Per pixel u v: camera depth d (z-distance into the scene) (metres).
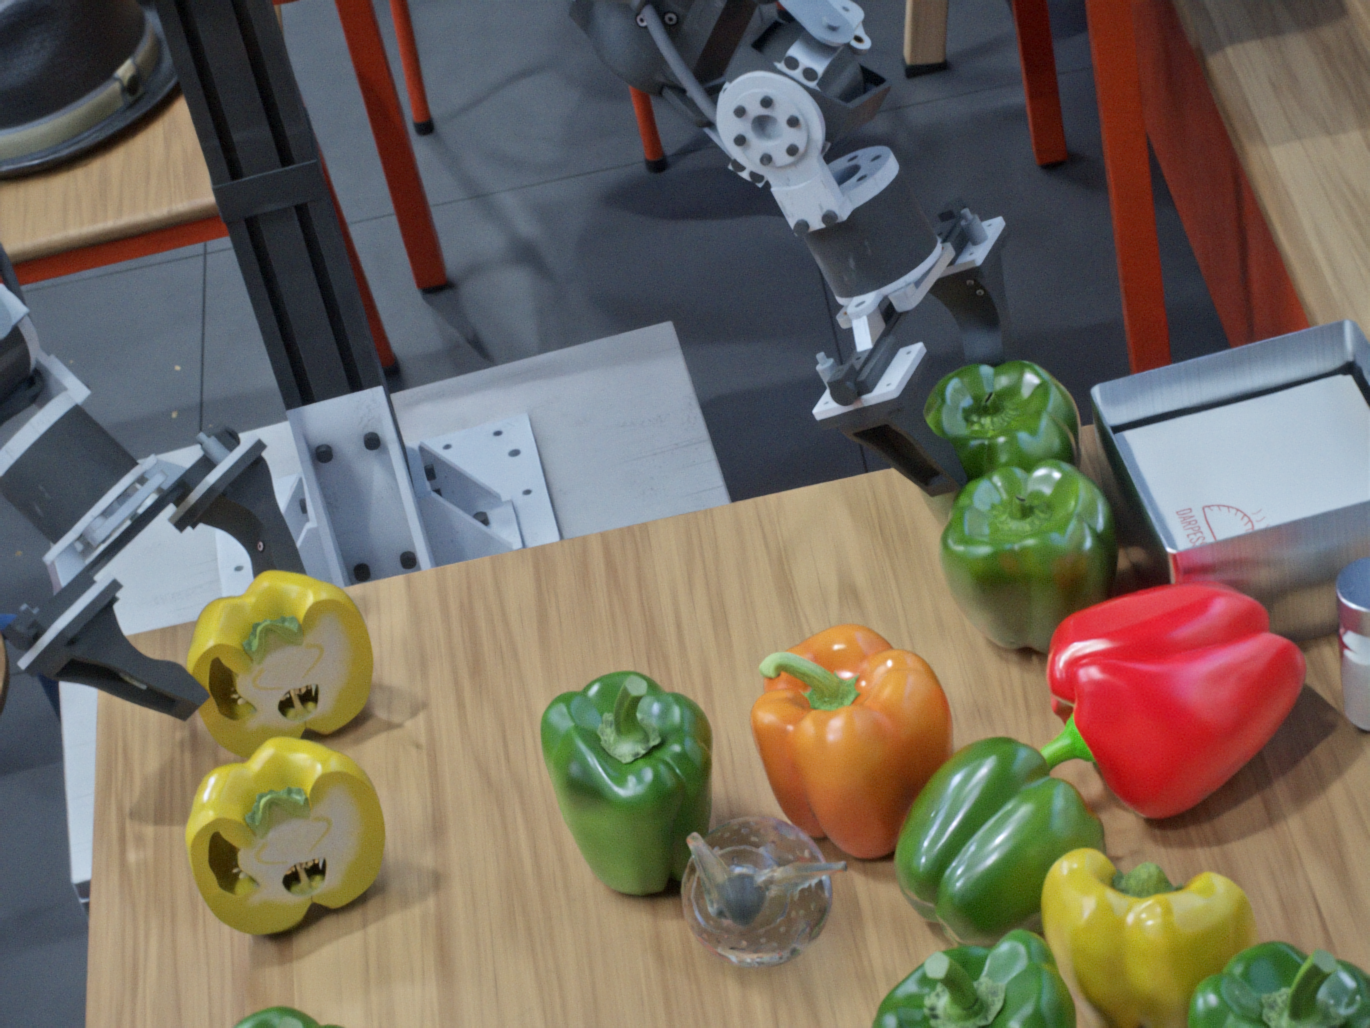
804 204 1.562
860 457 2.940
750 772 1.574
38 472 1.577
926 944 1.470
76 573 1.577
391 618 1.710
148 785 1.645
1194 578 1.536
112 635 1.562
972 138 3.293
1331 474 1.589
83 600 1.549
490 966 1.508
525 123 3.465
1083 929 1.348
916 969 1.343
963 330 1.675
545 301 3.211
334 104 3.563
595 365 2.305
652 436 2.232
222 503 1.637
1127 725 1.455
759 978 1.473
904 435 1.567
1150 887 1.364
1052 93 3.172
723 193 3.298
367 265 3.315
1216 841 1.486
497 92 3.522
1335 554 1.544
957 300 1.667
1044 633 1.570
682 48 1.585
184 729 1.672
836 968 1.469
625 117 3.438
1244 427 1.627
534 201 3.349
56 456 1.577
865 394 1.552
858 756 1.456
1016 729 1.564
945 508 1.630
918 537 1.683
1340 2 2.528
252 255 1.965
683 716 1.481
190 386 3.210
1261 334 2.638
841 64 1.559
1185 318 3.009
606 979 1.489
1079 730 1.463
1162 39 2.863
